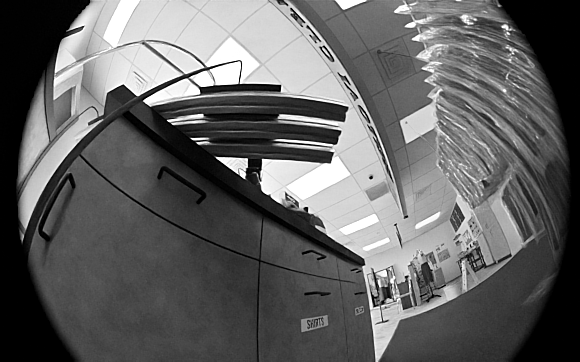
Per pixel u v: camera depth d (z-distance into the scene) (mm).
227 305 239
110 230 127
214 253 279
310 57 1507
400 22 947
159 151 255
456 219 4324
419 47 1149
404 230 5293
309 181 3107
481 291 814
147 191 210
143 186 205
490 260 1615
